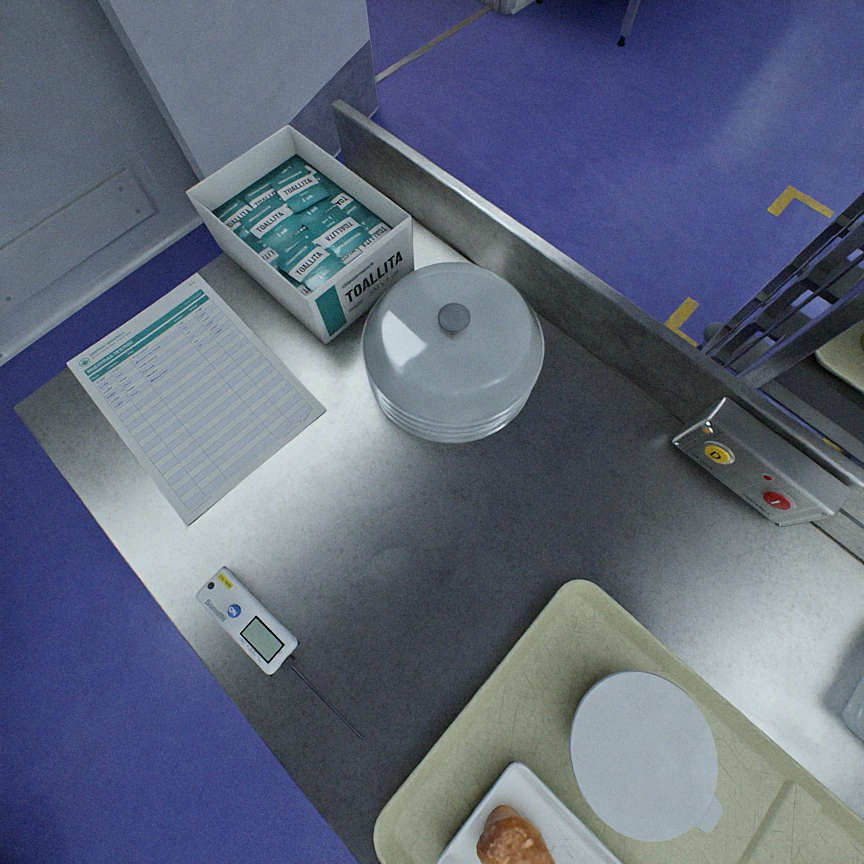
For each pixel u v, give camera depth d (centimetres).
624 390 57.6
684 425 53.7
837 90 211.2
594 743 37.9
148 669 126.9
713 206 185.3
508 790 42.1
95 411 57.1
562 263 52.4
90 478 54.0
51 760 119.0
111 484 53.7
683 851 40.8
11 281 147.2
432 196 60.6
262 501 52.9
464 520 52.0
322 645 47.5
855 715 44.8
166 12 109.1
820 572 49.7
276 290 58.4
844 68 217.1
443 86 212.1
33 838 112.9
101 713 123.0
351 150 66.8
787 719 44.8
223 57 127.9
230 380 58.4
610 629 47.5
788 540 50.9
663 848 40.9
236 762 119.0
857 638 47.3
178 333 61.0
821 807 41.5
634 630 46.5
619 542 51.0
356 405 57.1
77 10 117.3
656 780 36.8
